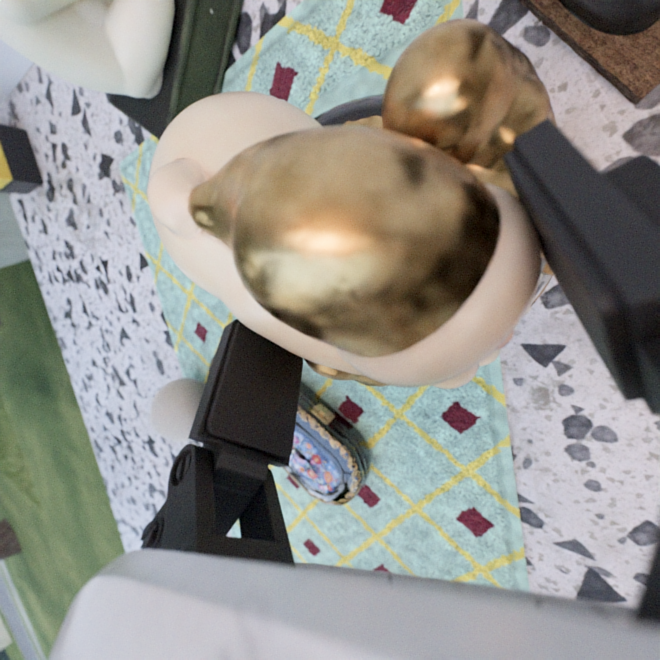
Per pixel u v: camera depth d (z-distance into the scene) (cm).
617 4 11.1
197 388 30.7
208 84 22.4
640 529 16.7
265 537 7.7
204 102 7.9
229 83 22.8
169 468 45.3
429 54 6.3
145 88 20.7
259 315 8.0
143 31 18.2
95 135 33.9
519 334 17.3
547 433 17.8
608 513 17.3
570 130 14.2
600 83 13.4
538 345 17.0
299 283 5.1
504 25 14.5
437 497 22.3
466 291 5.0
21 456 520.7
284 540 7.7
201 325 32.0
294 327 6.3
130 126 30.5
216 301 29.8
